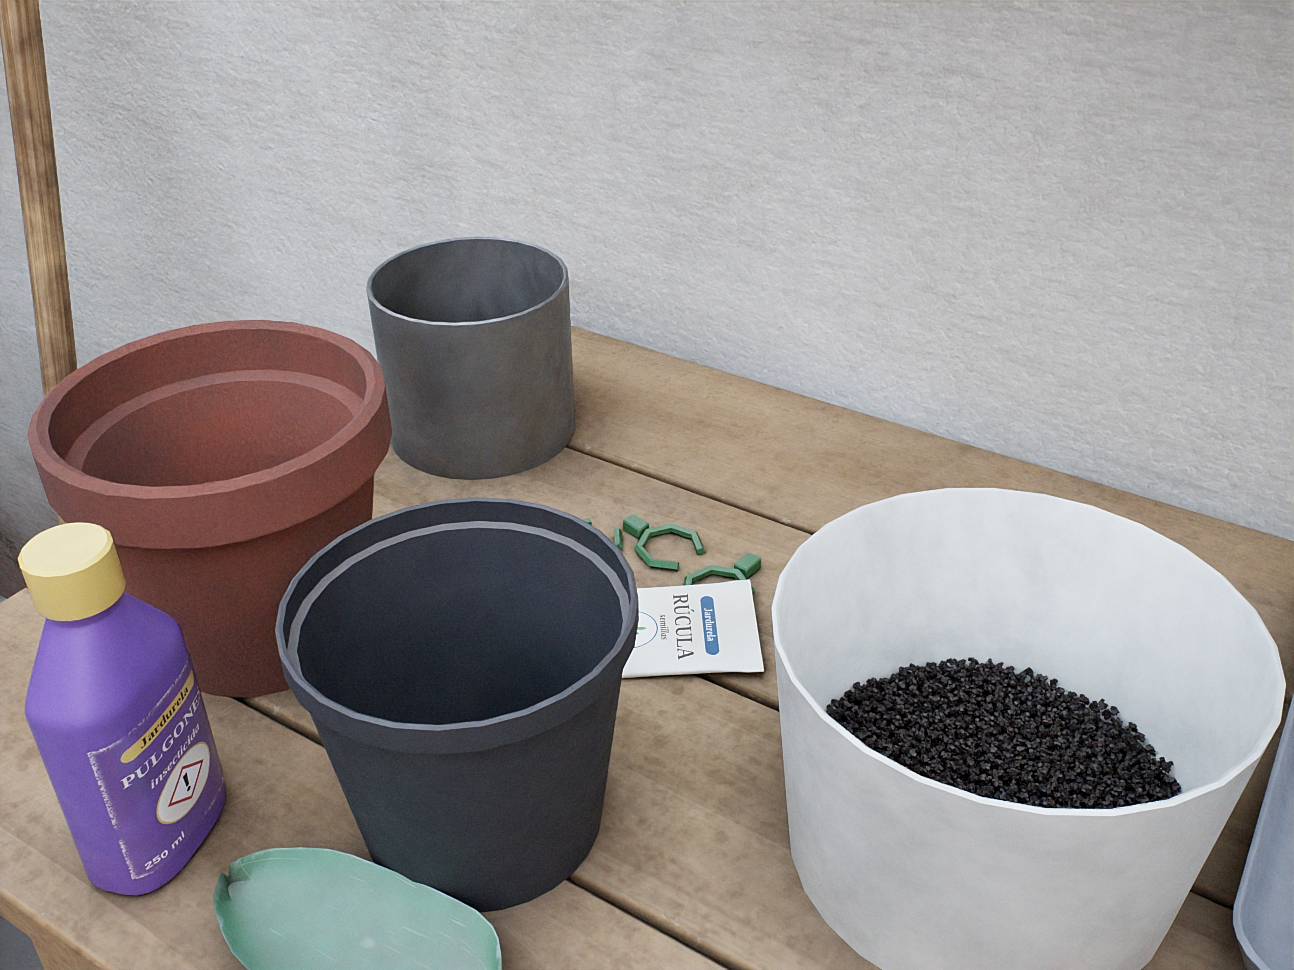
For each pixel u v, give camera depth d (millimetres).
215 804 609
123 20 1188
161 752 558
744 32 843
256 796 629
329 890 570
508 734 488
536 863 559
